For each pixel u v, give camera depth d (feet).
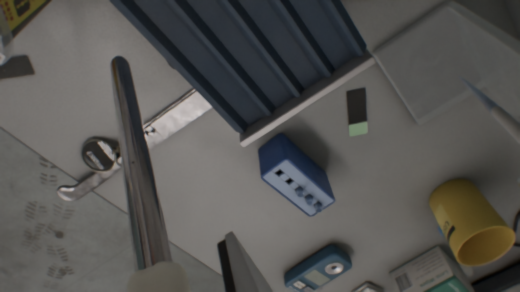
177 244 2.176
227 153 1.833
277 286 2.488
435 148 1.922
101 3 1.390
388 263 2.445
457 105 1.782
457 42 1.596
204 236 2.156
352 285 2.552
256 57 1.188
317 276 2.305
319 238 2.249
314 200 1.781
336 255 2.212
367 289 2.509
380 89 1.698
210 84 1.226
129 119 0.399
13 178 5.461
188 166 1.859
